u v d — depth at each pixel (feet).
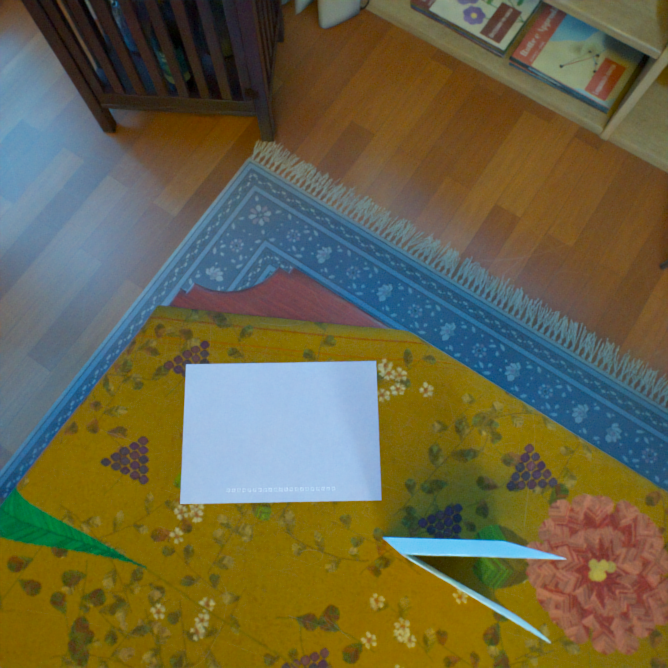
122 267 4.728
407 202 4.869
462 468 1.840
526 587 1.755
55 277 4.707
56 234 4.798
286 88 5.136
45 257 4.749
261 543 1.785
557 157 4.971
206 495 1.816
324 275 4.694
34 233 4.800
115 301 4.658
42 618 1.733
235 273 4.698
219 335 1.945
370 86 5.141
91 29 3.911
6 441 4.389
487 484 1.829
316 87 5.139
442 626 1.729
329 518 1.803
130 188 4.900
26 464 4.332
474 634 1.724
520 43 5.036
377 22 5.305
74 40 4.020
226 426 1.868
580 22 5.089
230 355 1.928
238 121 5.056
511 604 1.743
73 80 4.386
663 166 4.898
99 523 1.798
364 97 5.114
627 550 1.780
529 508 1.811
